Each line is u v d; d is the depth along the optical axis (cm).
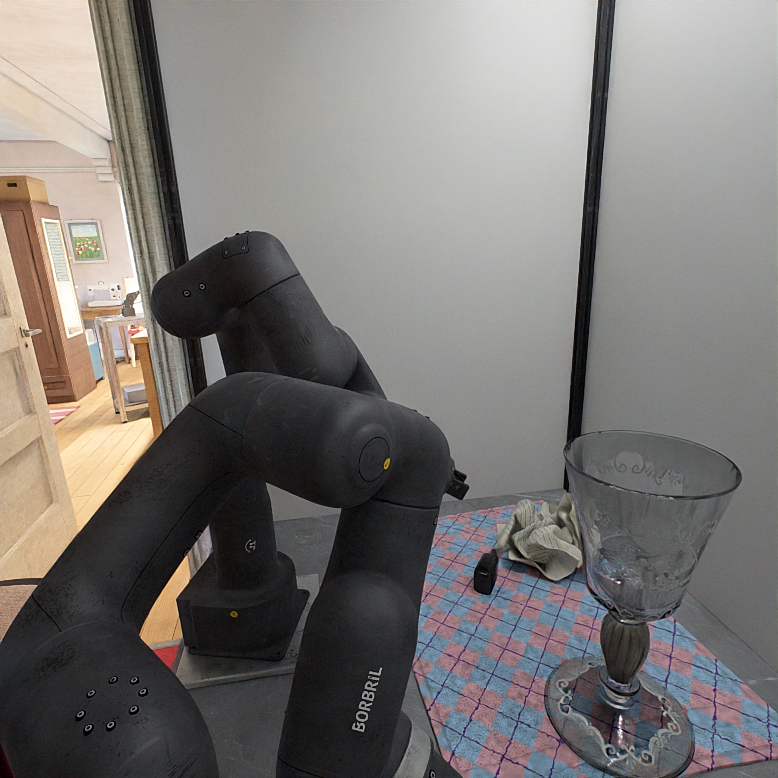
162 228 137.0
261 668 60.3
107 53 124.5
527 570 77.4
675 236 68.8
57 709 24.4
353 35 74.8
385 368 90.1
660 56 68.9
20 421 207.2
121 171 131.9
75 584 31.1
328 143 78.4
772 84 53.0
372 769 31.3
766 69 53.6
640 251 76.3
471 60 78.3
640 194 75.2
